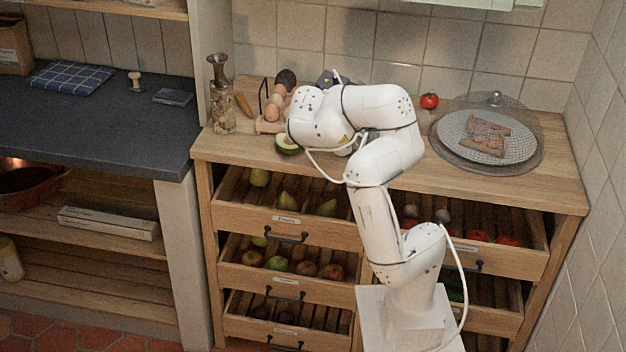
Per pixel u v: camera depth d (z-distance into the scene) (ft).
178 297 6.026
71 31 6.082
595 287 4.141
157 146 5.095
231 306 6.476
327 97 3.602
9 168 6.758
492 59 5.387
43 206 6.303
